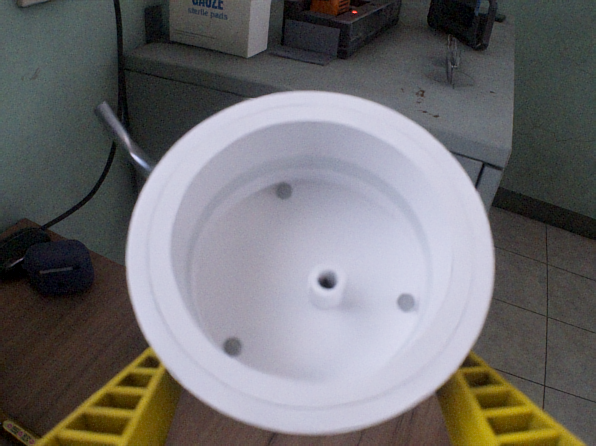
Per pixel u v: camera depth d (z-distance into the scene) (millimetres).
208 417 281
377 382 77
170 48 502
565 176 1722
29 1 346
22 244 356
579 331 1367
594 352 1295
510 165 1807
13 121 390
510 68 576
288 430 73
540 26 1475
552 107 1608
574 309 1450
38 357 300
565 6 1396
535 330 1364
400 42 609
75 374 293
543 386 1189
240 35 475
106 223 573
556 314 1426
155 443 88
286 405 75
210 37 491
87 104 476
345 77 462
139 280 84
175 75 468
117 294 358
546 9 1433
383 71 492
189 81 465
